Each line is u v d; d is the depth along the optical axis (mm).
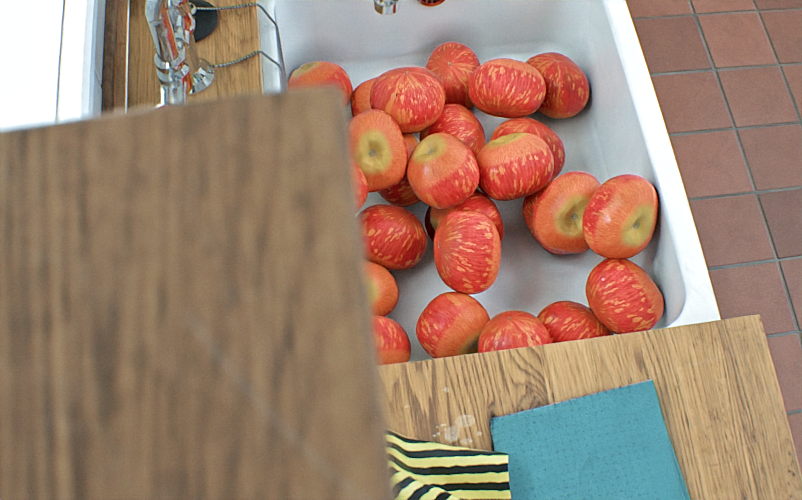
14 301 209
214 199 219
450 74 1421
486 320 1250
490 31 1478
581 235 1250
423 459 999
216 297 209
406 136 1358
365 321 207
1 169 224
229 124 228
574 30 1461
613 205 1182
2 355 204
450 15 1440
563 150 1381
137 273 212
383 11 1014
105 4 1184
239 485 192
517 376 1048
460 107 1394
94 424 197
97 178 222
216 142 226
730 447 1010
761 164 2240
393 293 1287
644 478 989
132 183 221
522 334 1183
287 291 210
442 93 1350
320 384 201
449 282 1250
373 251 1301
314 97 231
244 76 1218
